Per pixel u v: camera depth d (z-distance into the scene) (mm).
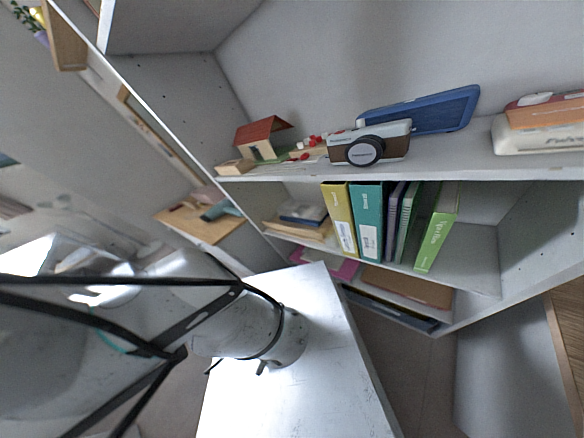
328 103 396
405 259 430
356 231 391
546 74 233
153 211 1264
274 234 682
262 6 317
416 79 296
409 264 417
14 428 119
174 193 1340
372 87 334
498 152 178
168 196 1314
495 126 209
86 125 941
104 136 1000
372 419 285
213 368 414
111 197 1081
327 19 290
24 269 882
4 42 727
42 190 1730
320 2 279
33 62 786
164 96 381
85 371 136
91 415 145
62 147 899
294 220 647
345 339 386
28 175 1651
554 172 146
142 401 142
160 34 302
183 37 332
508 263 329
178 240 1444
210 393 376
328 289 497
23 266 927
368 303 834
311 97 404
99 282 113
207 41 375
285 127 466
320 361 367
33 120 819
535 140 158
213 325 197
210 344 223
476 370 533
